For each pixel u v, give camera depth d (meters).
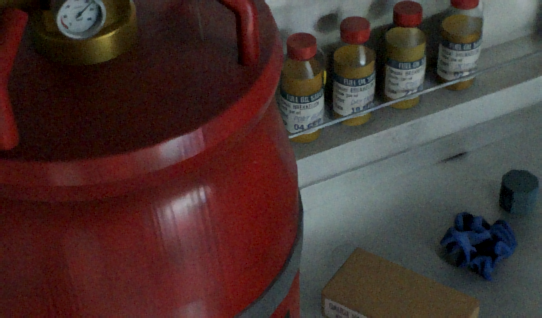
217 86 0.872
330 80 1.445
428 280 1.386
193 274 0.908
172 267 0.895
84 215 0.859
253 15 0.862
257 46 0.886
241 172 0.918
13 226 0.869
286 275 1.022
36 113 0.849
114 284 0.885
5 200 0.871
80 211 0.859
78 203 0.860
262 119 0.960
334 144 1.383
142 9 0.975
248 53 0.886
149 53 0.914
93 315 0.897
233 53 0.911
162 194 0.872
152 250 0.880
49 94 0.869
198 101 0.856
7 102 0.790
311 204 1.575
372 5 1.397
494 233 1.494
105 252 0.870
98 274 0.879
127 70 0.894
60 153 0.807
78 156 0.804
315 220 1.561
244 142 0.927
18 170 0.807
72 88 0.875
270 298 1.005
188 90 0.868
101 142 0.816
